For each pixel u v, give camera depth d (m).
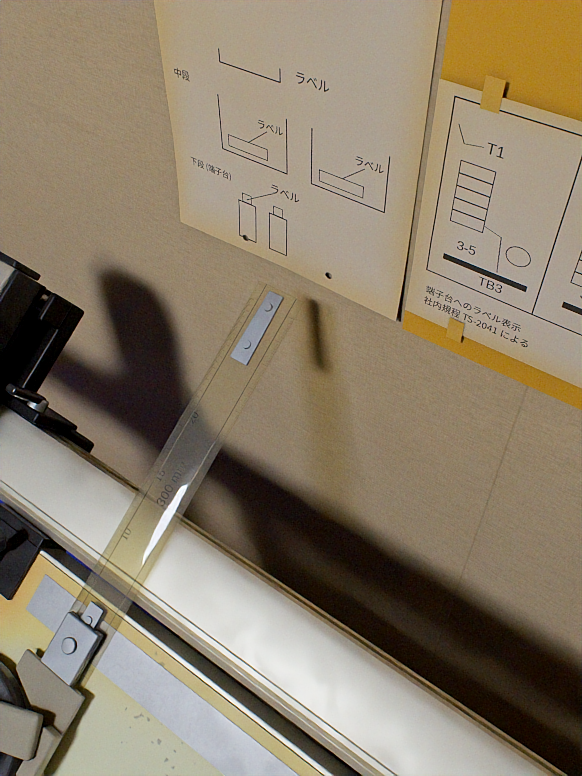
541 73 0.377
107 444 1.119
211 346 0.750
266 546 0.992
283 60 0.470
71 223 0.765
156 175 0.627
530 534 0.626
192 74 0.526
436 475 0.654
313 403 0.702
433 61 0.409
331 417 0.698
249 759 0.492
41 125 0.685
